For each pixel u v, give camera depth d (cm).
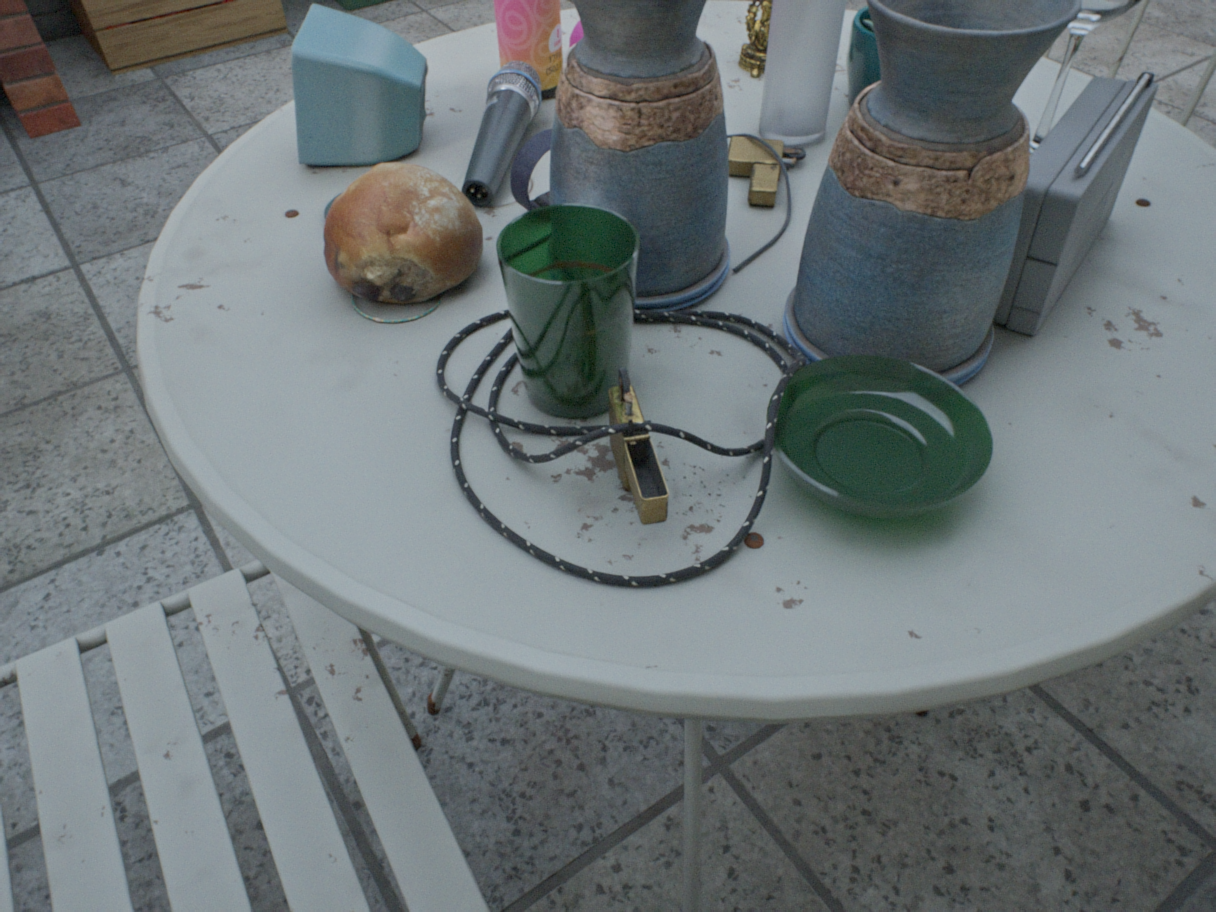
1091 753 112.2
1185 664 120.5
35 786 65.5
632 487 43.1
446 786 110.7
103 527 140.1
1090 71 241.8
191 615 128.6
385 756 66.4
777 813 107.8
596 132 49.4
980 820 106.8
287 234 63.7
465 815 108.3
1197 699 117.0
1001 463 47.4
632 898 101.6
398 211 55.2
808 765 111.8
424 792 64.5
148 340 55.4
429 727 116.1
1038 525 44.6
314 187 68.0
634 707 39.0
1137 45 251.9
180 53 259.0
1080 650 39.6
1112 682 118.9
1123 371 52.2
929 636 40.4
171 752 67.0
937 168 42.5
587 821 107.6
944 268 45.2
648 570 43.1
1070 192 48.2
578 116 49.7
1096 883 101.9
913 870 103.1
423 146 72.1
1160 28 259.7
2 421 157.0
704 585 42.5
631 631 40.8
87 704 69.9
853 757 112.4
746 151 67.7
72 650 73.2
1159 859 103.6
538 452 48.6
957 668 39.0
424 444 49.2
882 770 111.2
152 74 251.9
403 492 46.8
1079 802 108.1
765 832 106.3
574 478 47.3
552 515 45.6
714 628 40.8
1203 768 110.8
